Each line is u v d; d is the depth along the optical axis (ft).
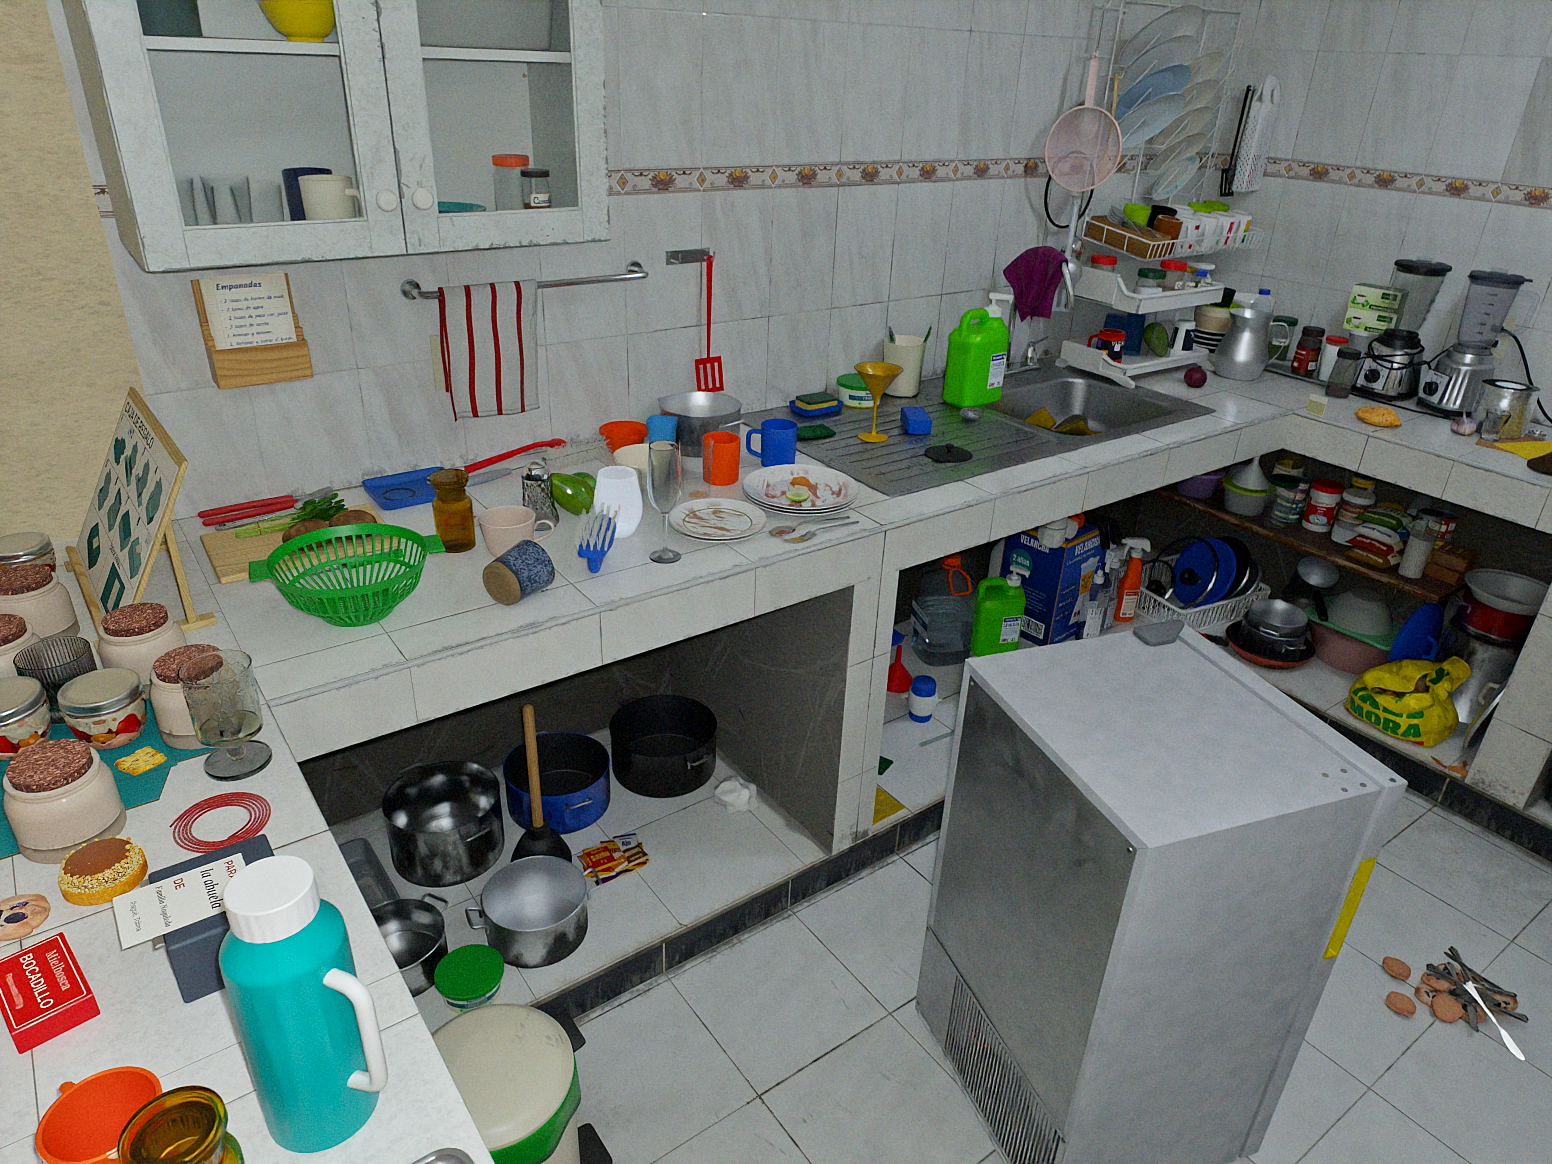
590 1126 5.928
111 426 5.924
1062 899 4.987
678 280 7.749
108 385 5.835
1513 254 9.120
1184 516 12.485
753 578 6.123
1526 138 8.840
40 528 5.914
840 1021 6.813
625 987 6.928
